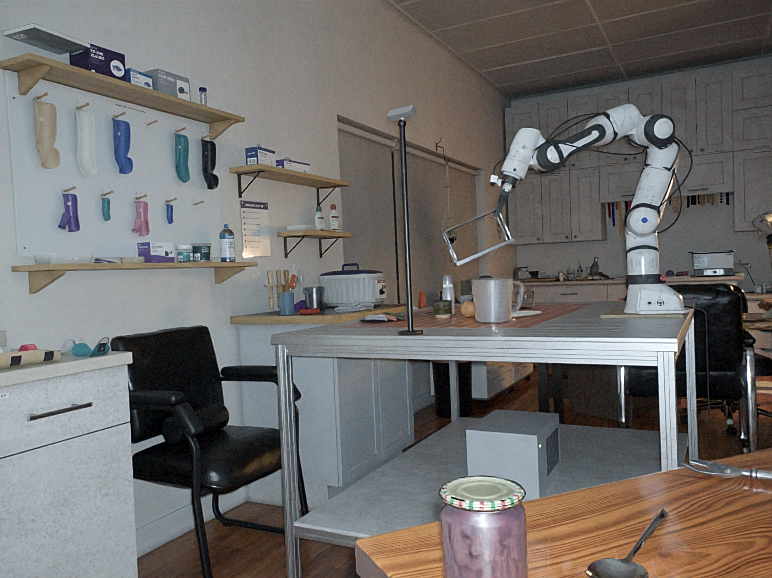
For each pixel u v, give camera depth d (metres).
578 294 6.621
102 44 2.481
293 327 2.962
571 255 7.250
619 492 0.940
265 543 2.635
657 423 4.294
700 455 3.568
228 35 3.122
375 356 2.061
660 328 1.898
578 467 2.711
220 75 3.064
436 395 4.748
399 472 2.741
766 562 0.713
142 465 2.315
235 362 3.108
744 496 0.908
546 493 2.420
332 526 2.191
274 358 3.021
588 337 1.749
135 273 2.589
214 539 2.700
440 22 5.015
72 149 2.334
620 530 0.808
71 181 2.326
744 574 0.688
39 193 2.217
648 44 5.762
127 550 1.835
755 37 5.737
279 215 3.448
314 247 3.741
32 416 1.551
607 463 2.750
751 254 6.448
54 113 2.229
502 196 2.246
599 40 5.593
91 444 1.737
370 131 4.536
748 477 0.985
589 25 5.221
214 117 2.855
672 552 0.743
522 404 5.041
